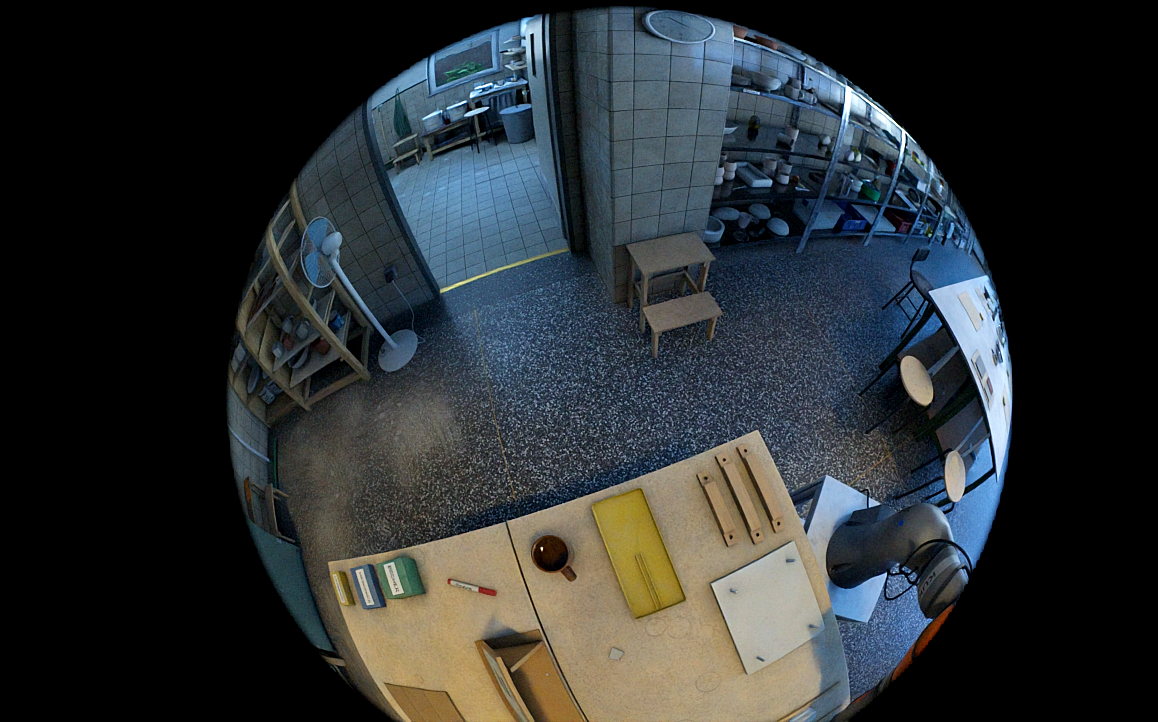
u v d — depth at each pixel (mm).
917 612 1173
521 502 1617
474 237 2480
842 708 482
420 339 2044
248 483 1046
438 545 782
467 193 2832
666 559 777
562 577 761
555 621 712
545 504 1615
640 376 1910
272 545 968
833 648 631
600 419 1803
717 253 2354
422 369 1944
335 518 1511
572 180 1818
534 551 711
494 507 1603
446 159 3356
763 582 728
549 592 744
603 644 688
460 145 3562
